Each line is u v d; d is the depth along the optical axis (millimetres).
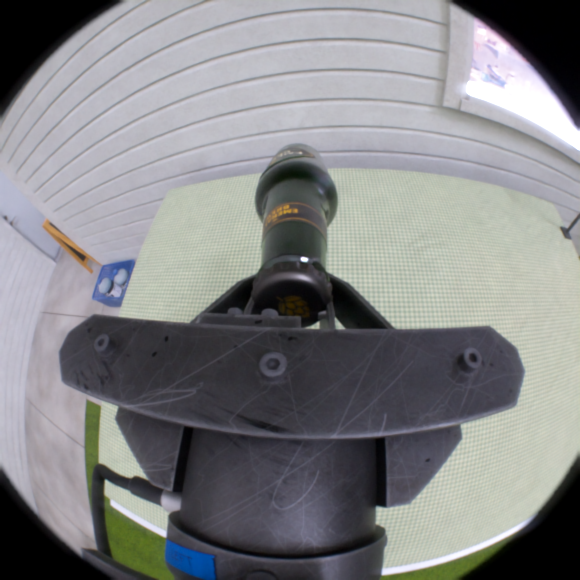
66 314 1868
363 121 687
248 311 78
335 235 659
